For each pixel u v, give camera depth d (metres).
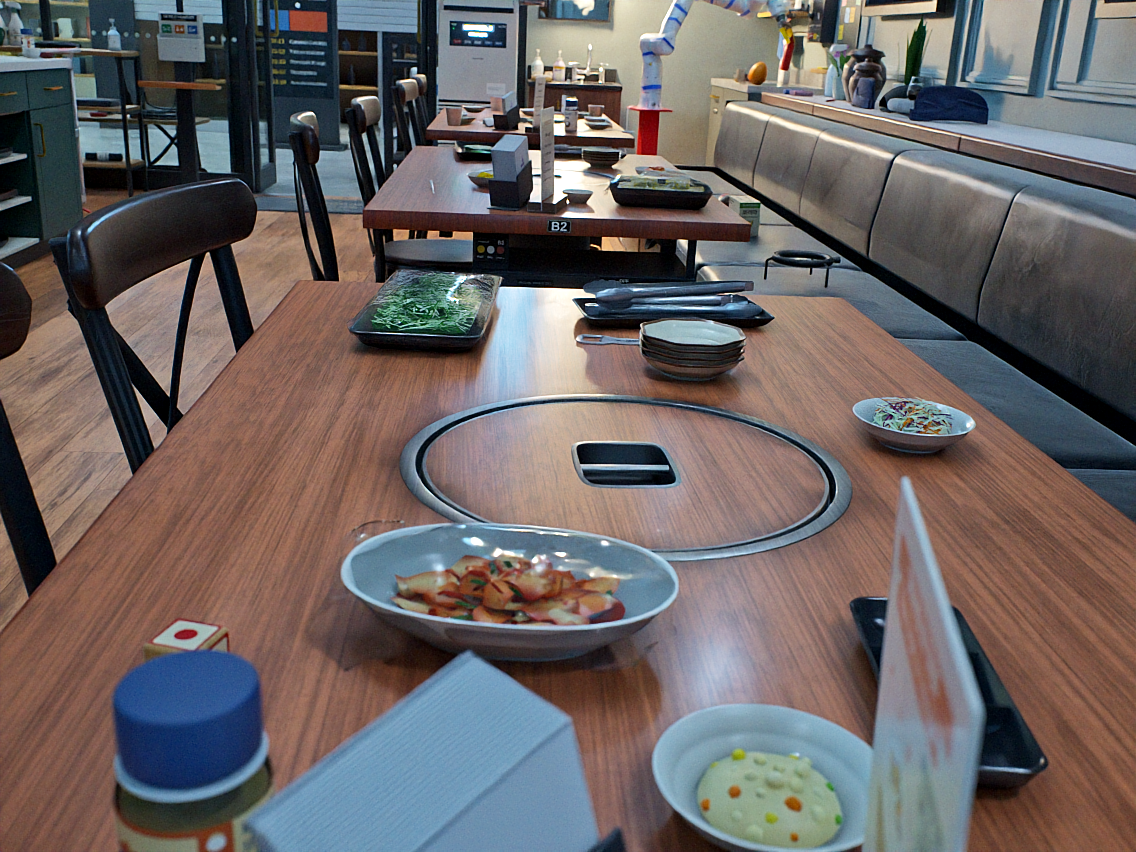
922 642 0.326
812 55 6.840
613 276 2.474
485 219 2.354
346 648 0.674
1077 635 0.731
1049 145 3.133
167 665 0.409
